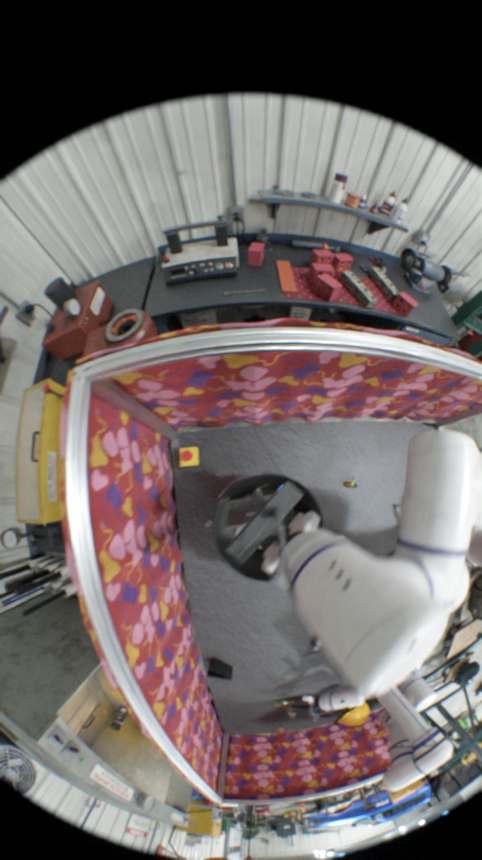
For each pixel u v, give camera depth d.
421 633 0.094
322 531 0.270
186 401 0.575
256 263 0.826
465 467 0.168
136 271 0.857
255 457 0.874
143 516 0.586
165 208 0.530
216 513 0.657
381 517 0.860
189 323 1.415
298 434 0.875
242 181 0.408
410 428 0.871
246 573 0.655
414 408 0.701
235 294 0.838
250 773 0.478
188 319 1.366
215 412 0.703
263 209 0.617
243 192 0.489
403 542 0.218
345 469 0.868
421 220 0.396
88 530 0.305
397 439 0.870
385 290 0.806
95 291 0.662
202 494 0.871
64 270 0.699
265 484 0.768
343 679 0.829
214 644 0.847
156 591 0.595
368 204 0.439
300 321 0.297
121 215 0.482
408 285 0.839
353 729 0.707
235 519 0.476
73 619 0.621
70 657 0.402
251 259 0.801
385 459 0.868
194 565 0.862
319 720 0.814
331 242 0.808
